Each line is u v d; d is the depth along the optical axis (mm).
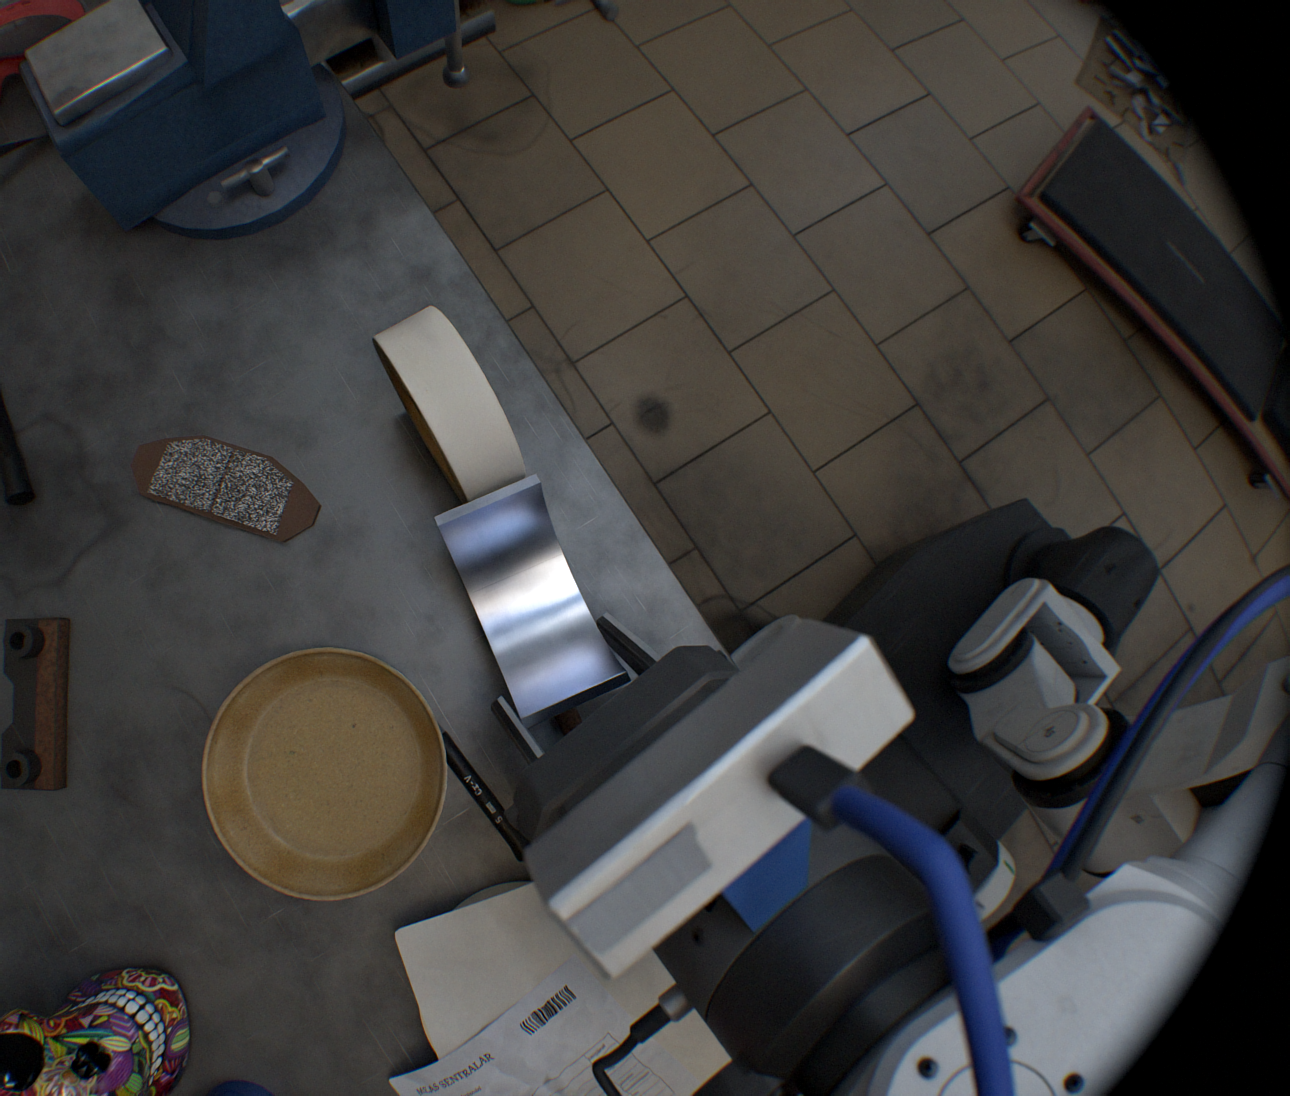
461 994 389
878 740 150
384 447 465
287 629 447
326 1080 403
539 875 149
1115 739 664
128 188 437
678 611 448
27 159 503
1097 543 1023
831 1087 185
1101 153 1373
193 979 412
